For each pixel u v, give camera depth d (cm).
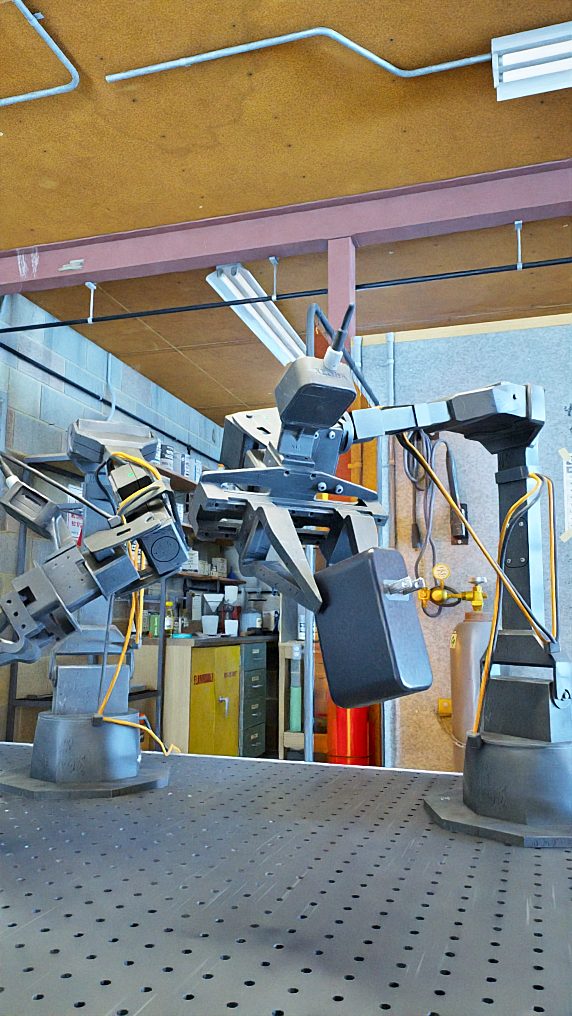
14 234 323.5
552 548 76.6
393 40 214.9
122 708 96.0
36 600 63.4
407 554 263.9
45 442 398.0
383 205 291.0
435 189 285.2
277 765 105.4
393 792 89.3
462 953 46.1
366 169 274.7
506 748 74.5
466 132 254.1
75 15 207.6
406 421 72.9
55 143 262.1
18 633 61.9
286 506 54.4
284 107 242.5
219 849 66.3
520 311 397.3
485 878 59.6
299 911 52.3
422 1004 39.9
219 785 92.2
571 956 45.9
